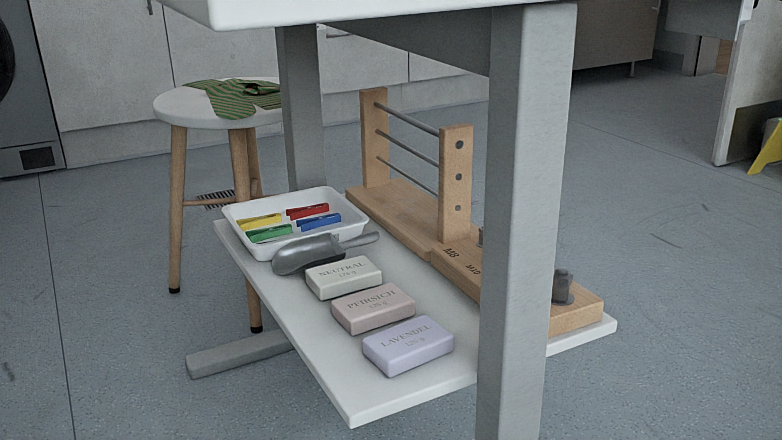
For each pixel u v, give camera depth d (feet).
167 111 4.306
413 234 3.522
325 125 9.184
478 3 1.699
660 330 4.611
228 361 4.281
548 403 3.955
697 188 6.908
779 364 4.242
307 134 3.965
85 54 7.326
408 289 3.126
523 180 2.095
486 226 2.278
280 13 1.477
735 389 4.033
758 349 4.390
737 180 7.084
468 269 3.083
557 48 1.969
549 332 2.726
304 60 3.793
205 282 5.354
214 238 6.082
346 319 2.788
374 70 8.996
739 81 7.057
